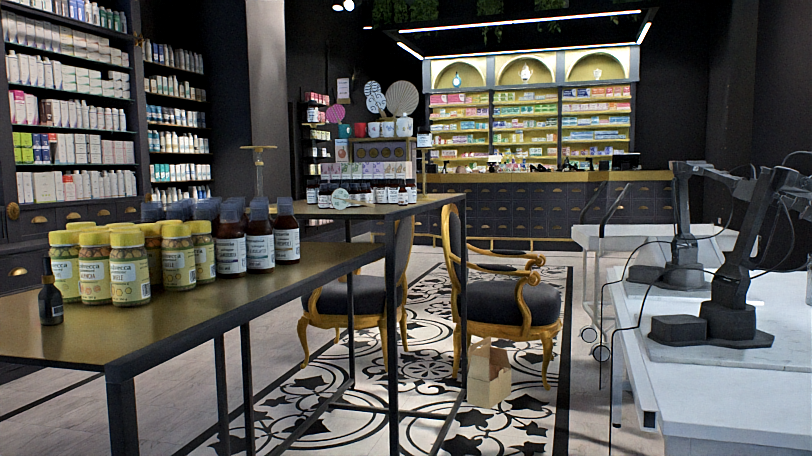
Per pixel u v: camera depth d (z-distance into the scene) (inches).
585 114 387.90
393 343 70.40
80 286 43.80
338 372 135.32
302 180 322.59
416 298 209.50
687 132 372.80
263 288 47.86
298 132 317.07
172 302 43.37
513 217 316.26
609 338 157.84
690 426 40.77
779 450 39.67
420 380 129.37
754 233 57.01
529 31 392.73
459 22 304.67
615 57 370.23
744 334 56.20
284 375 133.98
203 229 49.37
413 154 98.11
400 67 468.33
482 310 124.81
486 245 326.36
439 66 400.55
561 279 239.24
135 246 41.83
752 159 174.41
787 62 169.10
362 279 144.43
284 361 143.69
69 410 116.42
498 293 126.35
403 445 99.40
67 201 156.37
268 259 54.23
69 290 43.29
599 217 310.90
